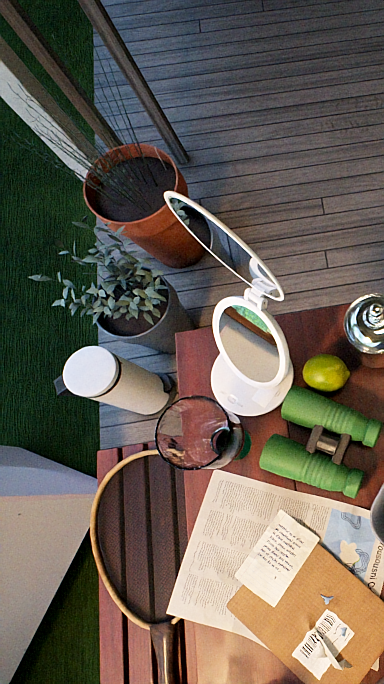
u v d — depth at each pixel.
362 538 0.451
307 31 1.596
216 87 1.532
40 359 1.286
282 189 1.428
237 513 0.457
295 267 1.358
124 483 0.742
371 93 1.526
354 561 0.445
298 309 1.322
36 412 1.246
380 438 0.477
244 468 0.469
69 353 1.291
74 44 1.584
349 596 0.433
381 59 1.563
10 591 0.887
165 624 0.676
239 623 0.431
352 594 0.434
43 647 1.097
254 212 1.407
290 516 0.456
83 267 1.361
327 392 0.490
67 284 0.965
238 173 1.443
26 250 1.376
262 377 0.451
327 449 0.427
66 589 1.131
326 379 0.441
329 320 0.511
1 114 1.507
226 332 0.436
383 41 1.584
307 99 1.519
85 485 1.081
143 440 1.224
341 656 0.420
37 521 0.891
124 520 0.729
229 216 1.403
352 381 0.493
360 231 1.389
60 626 1.109
